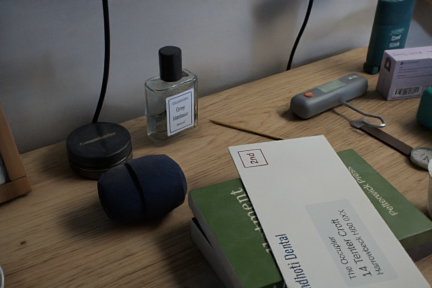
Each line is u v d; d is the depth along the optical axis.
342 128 0.670
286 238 0.446
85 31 0.604
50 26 0.579
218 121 0.674
